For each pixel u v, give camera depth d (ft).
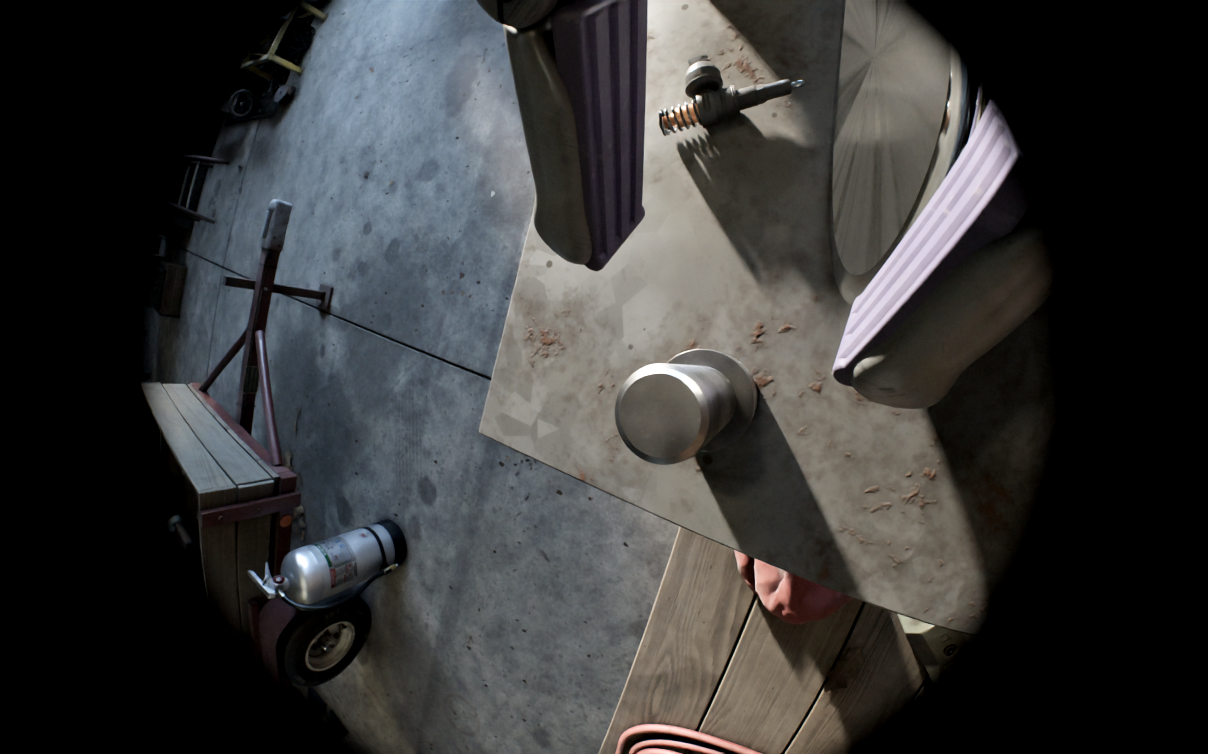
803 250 0.416
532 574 3.976
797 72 0.420
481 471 4.271
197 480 3.287
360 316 5.188
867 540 0.381
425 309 4.684
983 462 0.340
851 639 1.671
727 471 0.441
